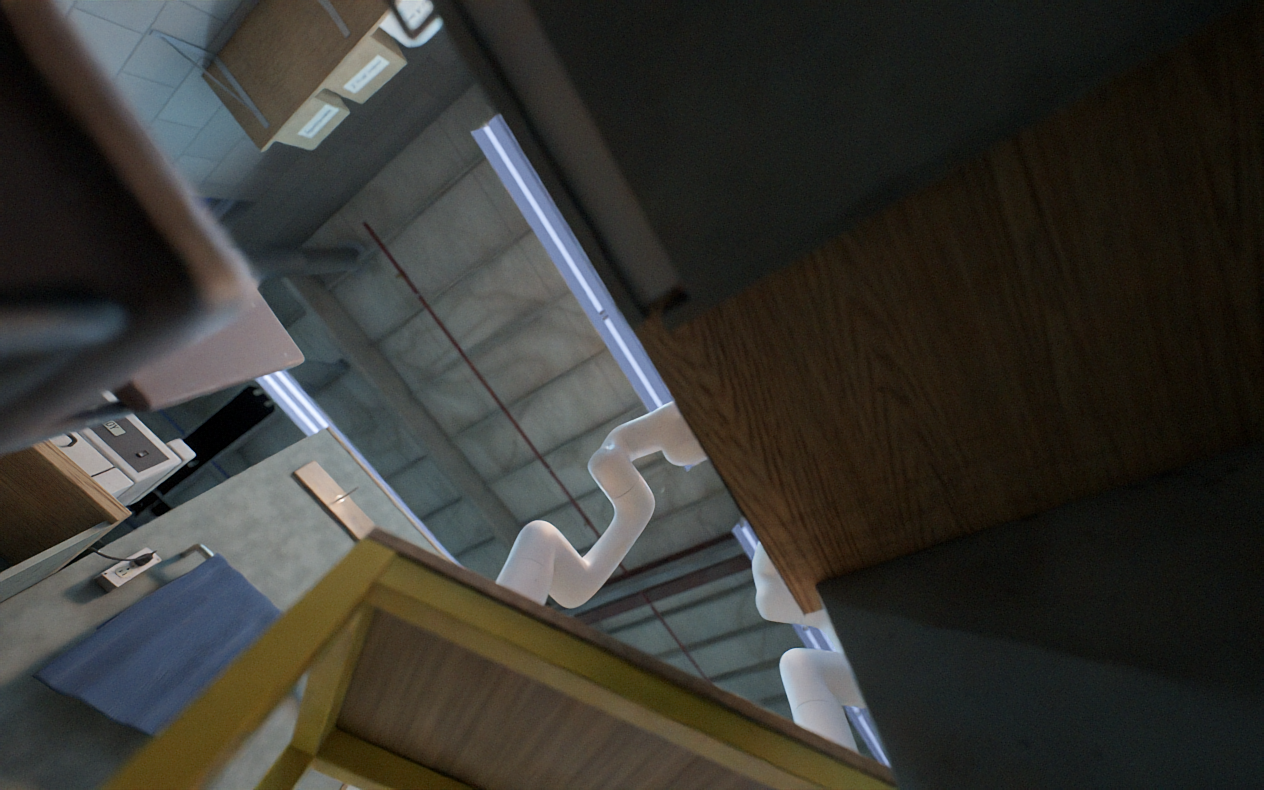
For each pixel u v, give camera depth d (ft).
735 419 1.451
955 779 1.009
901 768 1.078
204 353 1.704
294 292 11.281
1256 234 1.072
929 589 1.413
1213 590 1.040
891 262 1.203
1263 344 1.162
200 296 0.588
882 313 1.259
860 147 0.906
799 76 0.873
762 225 0.988
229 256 0.636
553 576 2.165
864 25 0.829
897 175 0.916
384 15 5.410
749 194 0.967
